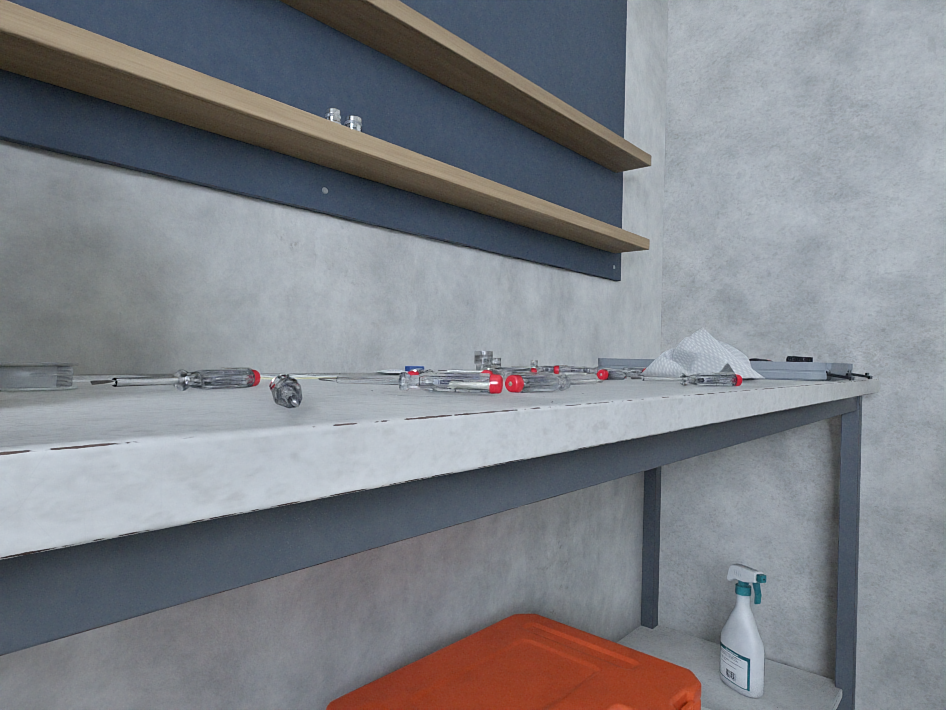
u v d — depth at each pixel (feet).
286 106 2.371
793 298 5.130
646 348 5.643
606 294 5.052
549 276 4.410
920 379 4.568
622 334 5.279
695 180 5.675
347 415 0.916
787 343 5.155
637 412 1.486
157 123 2.305
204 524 0.795
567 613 4.682
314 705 2.947
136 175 2.298
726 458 5.465
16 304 2.026
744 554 5.356
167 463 0.646
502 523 4.044
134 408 0.951
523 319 4.180
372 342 3.178
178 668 2.451
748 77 5.384
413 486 1.079
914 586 4.576
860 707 4.787
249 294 2.653
